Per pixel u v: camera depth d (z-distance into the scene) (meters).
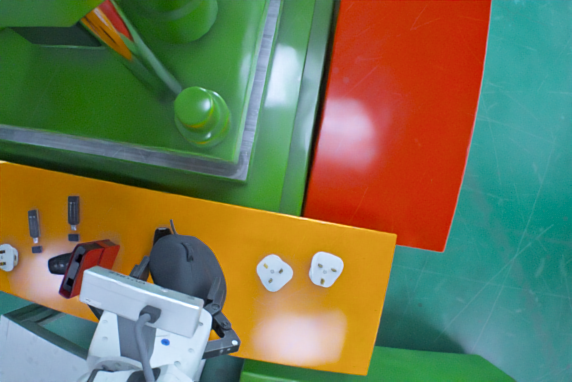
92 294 0.298
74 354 0.724
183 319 0.298
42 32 0.493
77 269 0.576
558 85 1.516
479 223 1.505
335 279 0.692
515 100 1.517
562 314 1.486
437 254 1.504
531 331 1.486
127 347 0.320
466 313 1.495
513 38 1.525
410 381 1.085
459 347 1.491
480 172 1.511
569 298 1.487
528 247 1.498
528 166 1.508
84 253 0.612
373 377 1.094
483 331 1.491
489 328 1.491
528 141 1.511
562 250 1.495
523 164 1.509
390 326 1.499
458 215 1.507
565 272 1.491
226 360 1.503
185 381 0.281
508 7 1.530
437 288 1.500
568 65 1.518
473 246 1.503
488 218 1.505
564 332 1.482
